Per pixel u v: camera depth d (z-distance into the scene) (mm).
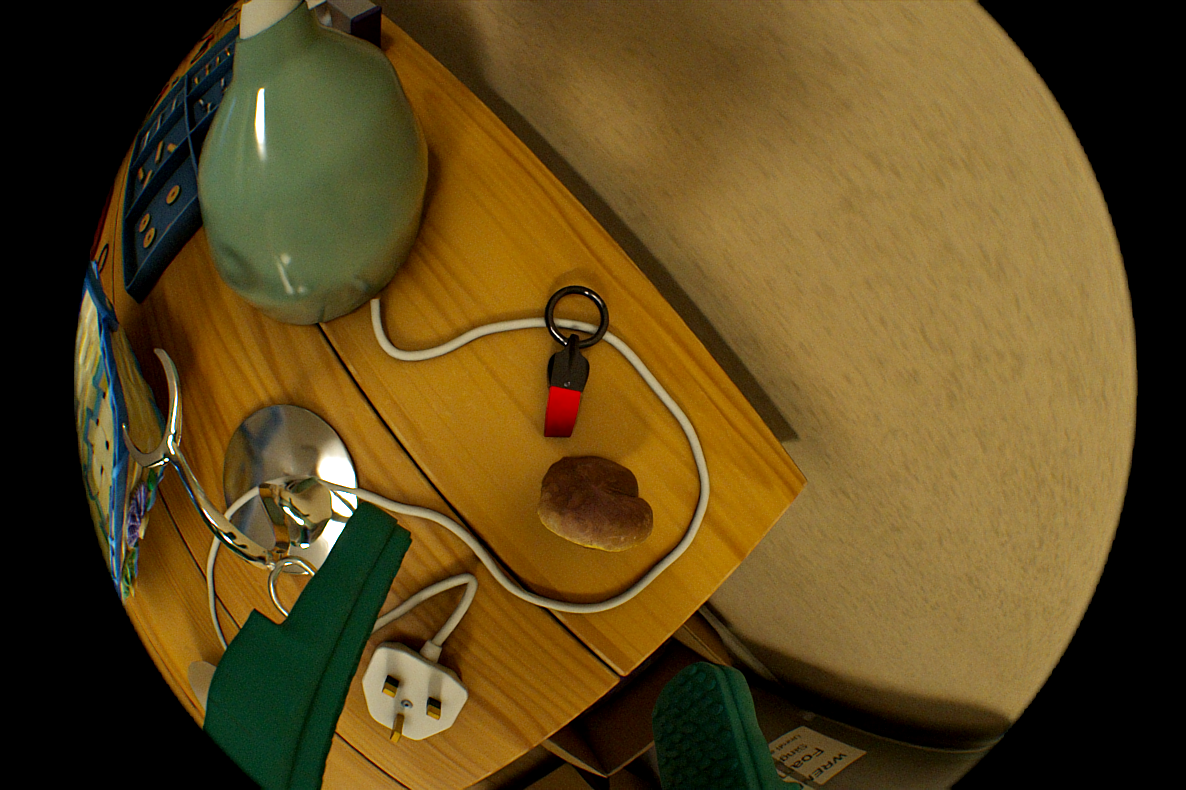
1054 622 150
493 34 264
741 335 303
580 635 241
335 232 169
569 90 261
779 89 166
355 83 134
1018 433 162
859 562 355
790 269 236
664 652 961
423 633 219
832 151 170
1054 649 139
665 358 283
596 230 288
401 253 231
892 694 469
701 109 206
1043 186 90
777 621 624
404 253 236
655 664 938
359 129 145
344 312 230
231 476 200
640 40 197
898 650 386
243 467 203
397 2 300
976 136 107
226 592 185
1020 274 125
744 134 199
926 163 136
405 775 189
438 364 249
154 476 153
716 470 279
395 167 179
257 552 118
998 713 240
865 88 135
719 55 174
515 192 279
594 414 266
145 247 189
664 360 283
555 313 271
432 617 222
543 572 243
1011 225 117
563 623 241
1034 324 129
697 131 218
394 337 245
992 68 75
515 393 257
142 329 190
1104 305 80
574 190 335
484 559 232
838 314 228
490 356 257
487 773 205
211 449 201
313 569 129
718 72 182
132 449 95
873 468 276
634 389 275
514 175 281
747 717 82
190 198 211
